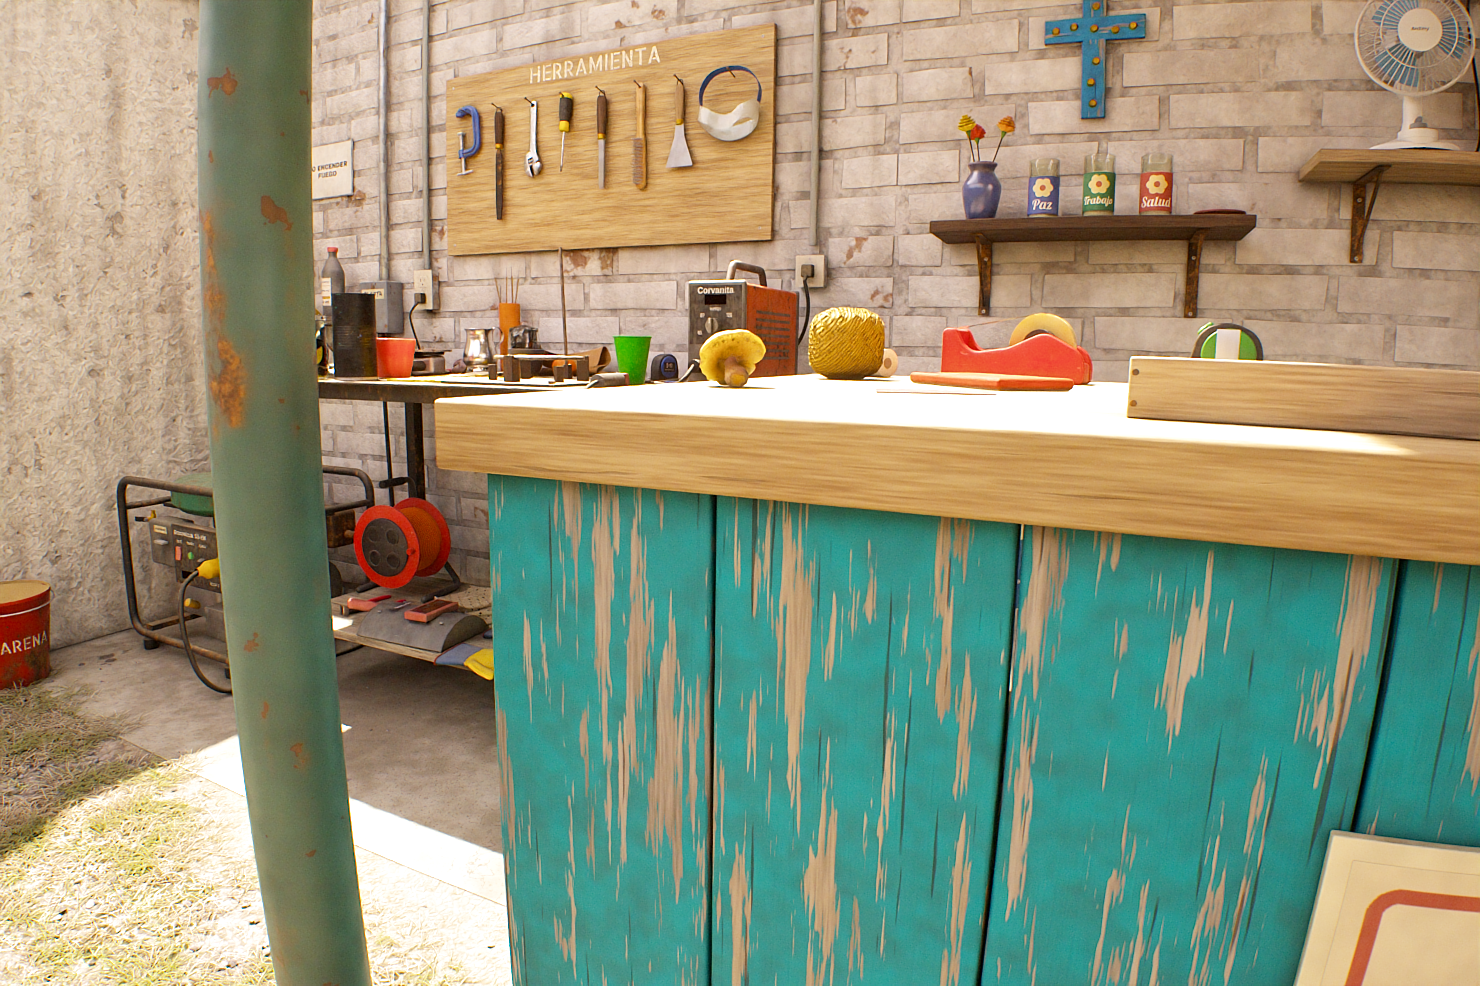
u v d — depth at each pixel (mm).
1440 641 294
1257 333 1643
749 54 2000
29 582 2232
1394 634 302
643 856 469
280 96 412
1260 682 324
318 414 464
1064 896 370
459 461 463
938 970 401
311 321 450
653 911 471
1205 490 309
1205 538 311
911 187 1906
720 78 2040
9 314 2194
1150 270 1718
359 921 505
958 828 387
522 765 498
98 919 1212
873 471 363
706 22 2056
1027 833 374
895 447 357
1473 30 1261
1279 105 1564
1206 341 817
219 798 1642
